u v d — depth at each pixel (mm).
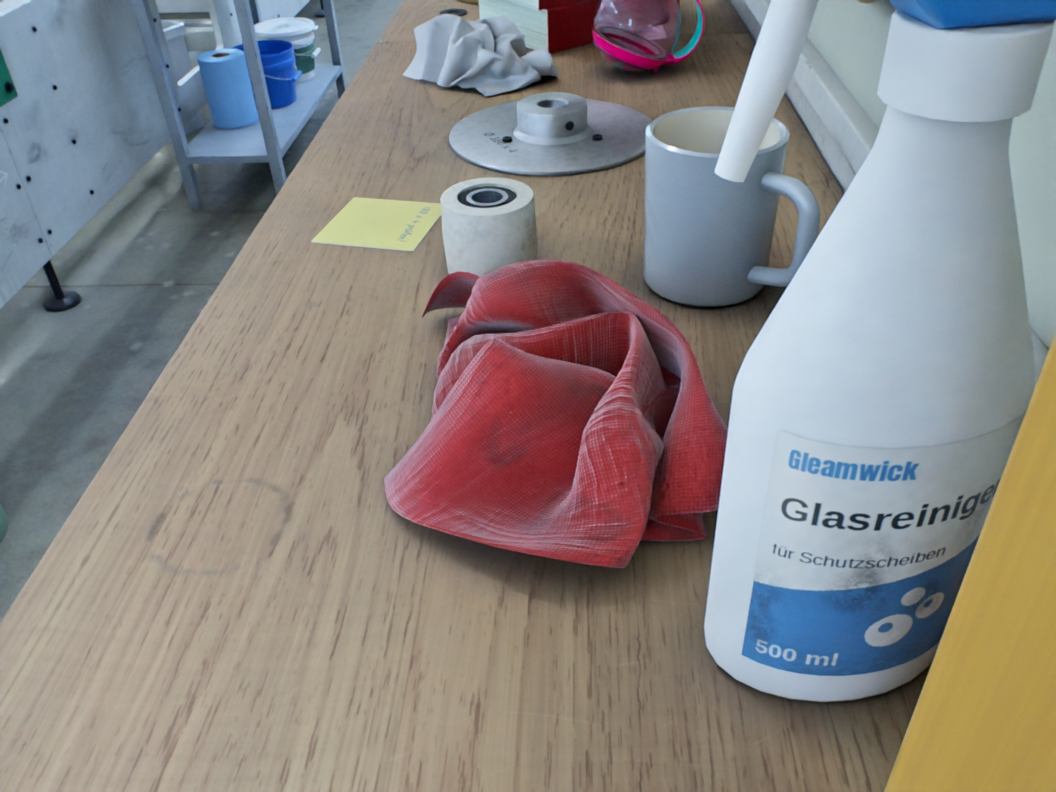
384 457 431
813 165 700
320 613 355
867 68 499
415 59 924
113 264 2687
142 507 409
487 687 325
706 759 299
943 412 239
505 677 328
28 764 306
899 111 213
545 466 402
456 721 314
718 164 217
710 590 320
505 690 323
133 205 3035
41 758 308
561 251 598
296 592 364
